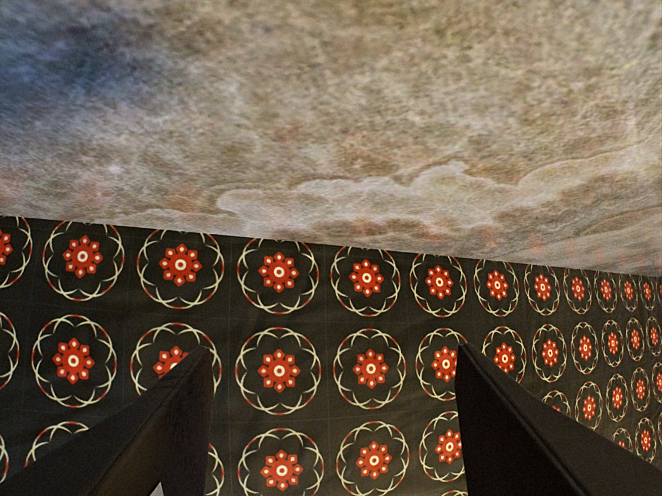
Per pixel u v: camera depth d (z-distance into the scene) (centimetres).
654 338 54.5
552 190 25.5
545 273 46.1
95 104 15.2
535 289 44.6
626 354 49.6
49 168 19.8
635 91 14.6
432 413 34.9
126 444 5.1
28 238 25.9
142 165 20.9
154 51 12.8
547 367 42.0
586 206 28.2
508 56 13.7
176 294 29.7
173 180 22.9
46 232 26.7
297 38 13.1
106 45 12.0
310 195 25.9
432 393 35.5
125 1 10.3
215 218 29.0
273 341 31.5
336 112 17.5
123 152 19.4
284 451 29.1
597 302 49.4
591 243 38.0
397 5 11.6
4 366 22.7
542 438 5.2
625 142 18.9
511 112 17.3
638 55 12.5
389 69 14.8
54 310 25.5
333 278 35.1
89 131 17.1
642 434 46.9
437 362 36.6
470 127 18.7
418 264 38.9
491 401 6.9
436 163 22.2
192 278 30.5
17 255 25.2
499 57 13.8
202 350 8.7
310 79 15.3
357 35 13.0
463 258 41.4
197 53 13.3
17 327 23.9
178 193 24.7
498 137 19.4
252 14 11.8
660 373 52.9
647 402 49.3
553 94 15.7
